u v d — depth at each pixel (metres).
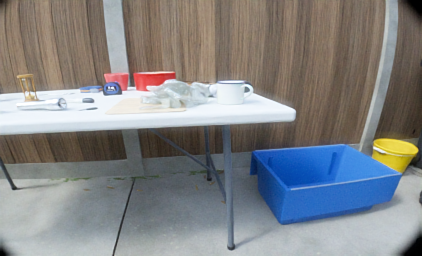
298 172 1.280
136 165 1.417
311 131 1.523
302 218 0.978
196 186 1.328
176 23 1.133
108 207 1.124
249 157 1.533
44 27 1.046
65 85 1.187
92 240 0.887
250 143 1.496
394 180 0.914
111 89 0.848
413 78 1.464
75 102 0.710
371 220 0.964
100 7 1.049
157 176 1.450
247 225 0.991
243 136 1.468
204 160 1.495
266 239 0.899
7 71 1.103
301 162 1.259
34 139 1.287
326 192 0.871
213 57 1.233
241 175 1.451
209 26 1.162
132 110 0.566
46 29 1.051
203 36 1.180
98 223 0.998
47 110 0.605
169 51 1.189
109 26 1.069
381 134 1.630
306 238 0.890
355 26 1.254
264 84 1.338
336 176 1.328
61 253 0.797
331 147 1.255
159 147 1.420
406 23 1.280
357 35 1.279
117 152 1.396
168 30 1.144
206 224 1.004
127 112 0.543
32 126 0.497
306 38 1.251
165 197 1.220
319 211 0.909
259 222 1.009
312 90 1.393
